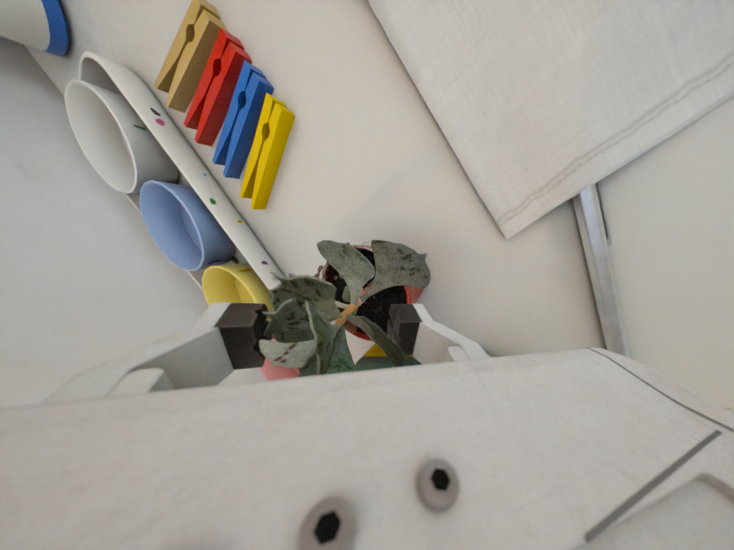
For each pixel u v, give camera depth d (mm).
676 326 118
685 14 78
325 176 150
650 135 91
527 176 109
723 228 99
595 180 99
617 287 120
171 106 159
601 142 95
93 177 216
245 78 132
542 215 114
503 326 150
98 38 166
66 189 199
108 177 183
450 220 135
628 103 90
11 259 166
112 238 211
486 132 109
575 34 88
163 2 140
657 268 111
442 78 106
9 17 152
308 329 81
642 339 126
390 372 51
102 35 164
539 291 134
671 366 126
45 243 180
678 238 105
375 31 111
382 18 104
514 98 101
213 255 185
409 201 138
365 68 119
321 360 66
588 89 92
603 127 94
